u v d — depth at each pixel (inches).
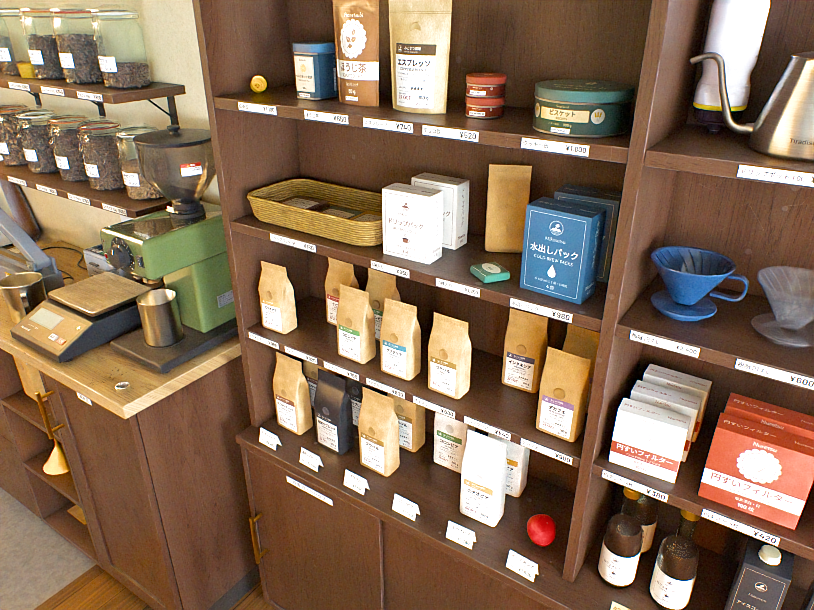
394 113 44.04
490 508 52.77
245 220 55.98
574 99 35.70
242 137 54.64
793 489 37.01
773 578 39.96
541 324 48.99
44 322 66.99
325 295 66.38
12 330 67.44
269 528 69.19
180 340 65.60
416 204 45.41
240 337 61.45
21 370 76.60
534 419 47.85
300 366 61.86
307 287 67.04
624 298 38.45
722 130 38.54
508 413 48.53
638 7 39.67
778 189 39.05
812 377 33.15
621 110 36.35
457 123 40.62
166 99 69.75
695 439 45.27
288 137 59.20
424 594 58.38
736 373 44.81
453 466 59.64
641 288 41.99
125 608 78.71
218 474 70.67
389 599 62.04
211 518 71.54
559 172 46.68
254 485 67.51
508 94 46.67
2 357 76.94
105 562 78.60
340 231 49.95
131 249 58.19
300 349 57.28
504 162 48.91
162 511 65.05
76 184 75.27
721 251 42.31
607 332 38.80
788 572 39.97
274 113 47.86
